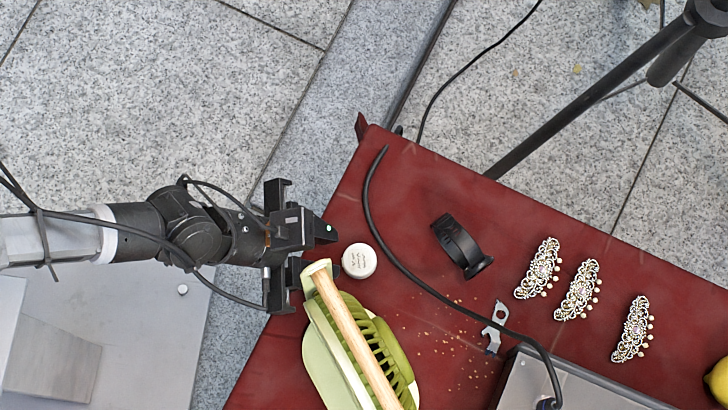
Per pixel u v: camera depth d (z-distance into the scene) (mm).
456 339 1263
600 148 2094
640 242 2052
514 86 2122
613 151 2093
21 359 1449
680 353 1263
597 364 1258
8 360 1295
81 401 1800
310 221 1100
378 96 2010
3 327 1299
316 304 1096
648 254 1290
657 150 2095
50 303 1899
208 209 1109
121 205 1020
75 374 1734
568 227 1296
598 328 1268
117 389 1865
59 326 1889
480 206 1301
